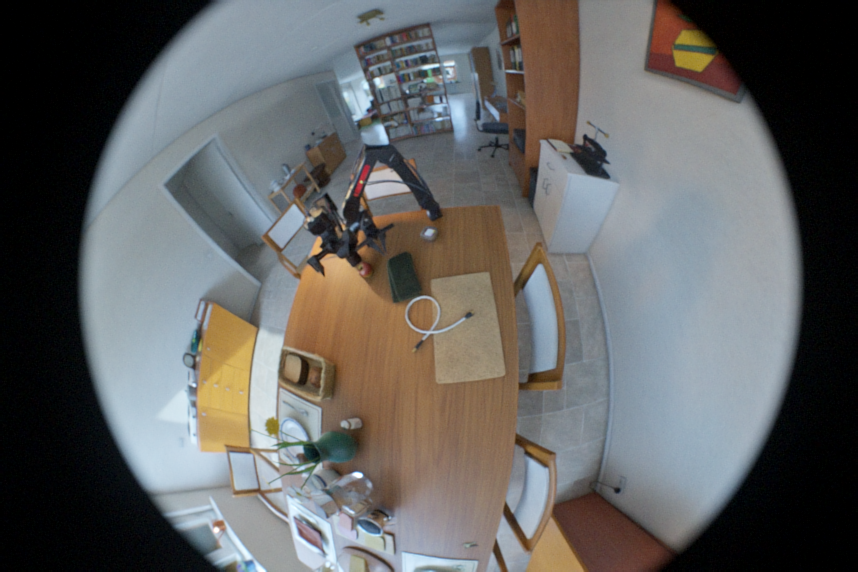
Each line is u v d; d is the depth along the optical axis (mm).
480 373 534
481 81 3278
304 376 576
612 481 375
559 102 894
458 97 6042
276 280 2047
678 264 400
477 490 336
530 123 1170
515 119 1658
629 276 859
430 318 649
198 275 954
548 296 540
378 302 711
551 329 502
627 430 536
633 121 399
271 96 1212
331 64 1767
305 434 456
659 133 264
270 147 1775
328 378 551
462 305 648
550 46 434
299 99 1869
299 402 544
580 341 1154
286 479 331
